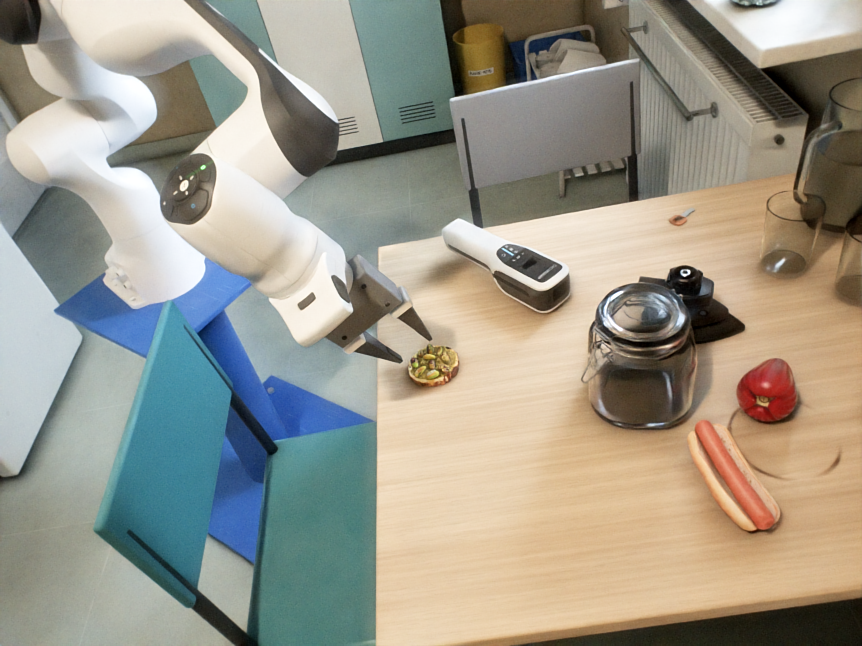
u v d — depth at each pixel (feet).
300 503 3.727
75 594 5.259
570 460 2.539
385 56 8.417
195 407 3.224
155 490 2.728
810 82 4.038
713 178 4.713
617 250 3.384
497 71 9.485
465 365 2.987
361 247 8.009
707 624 4.317
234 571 5.169
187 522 2.892
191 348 3.344
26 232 9.702
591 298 3.162
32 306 6.661
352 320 2.543
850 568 2.085
